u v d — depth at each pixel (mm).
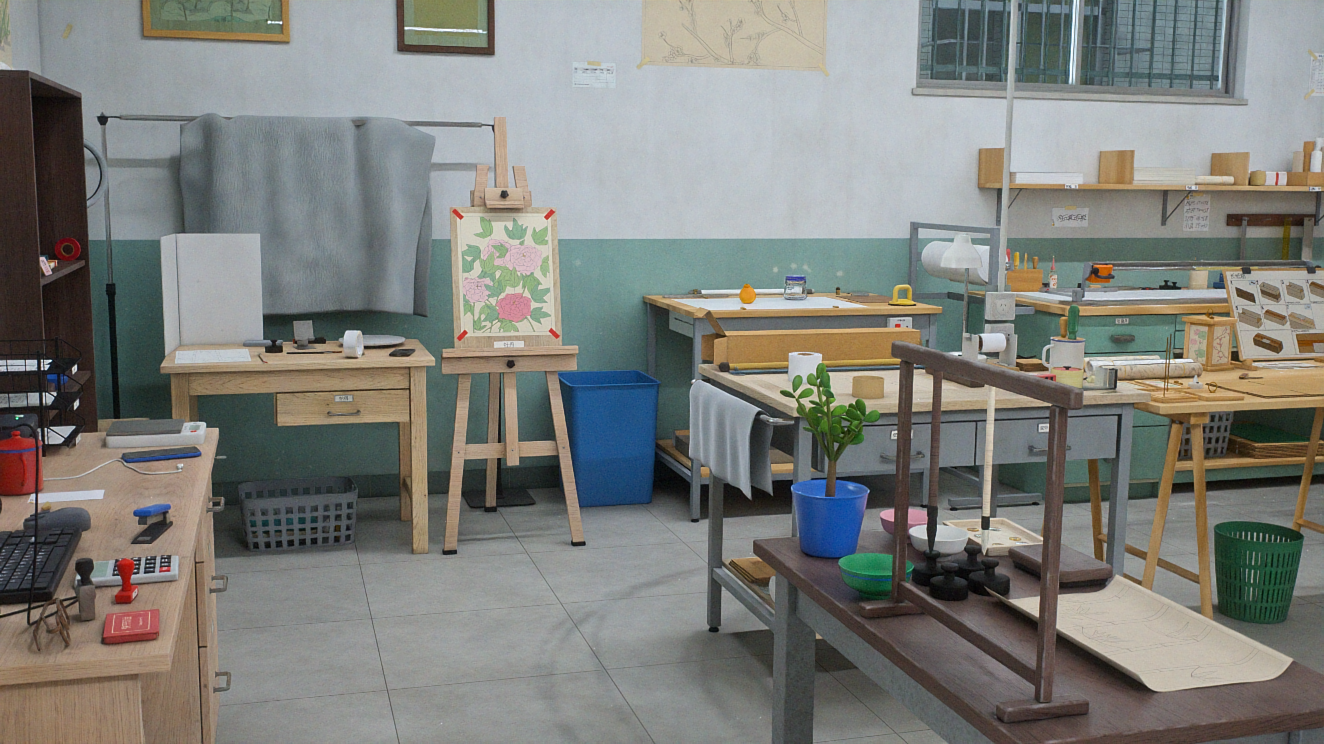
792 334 3900
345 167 5249
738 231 5955
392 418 4731
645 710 3425
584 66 5659
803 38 5912
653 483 5977
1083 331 5558
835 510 2103
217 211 5118
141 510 2211
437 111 5516
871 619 1839
